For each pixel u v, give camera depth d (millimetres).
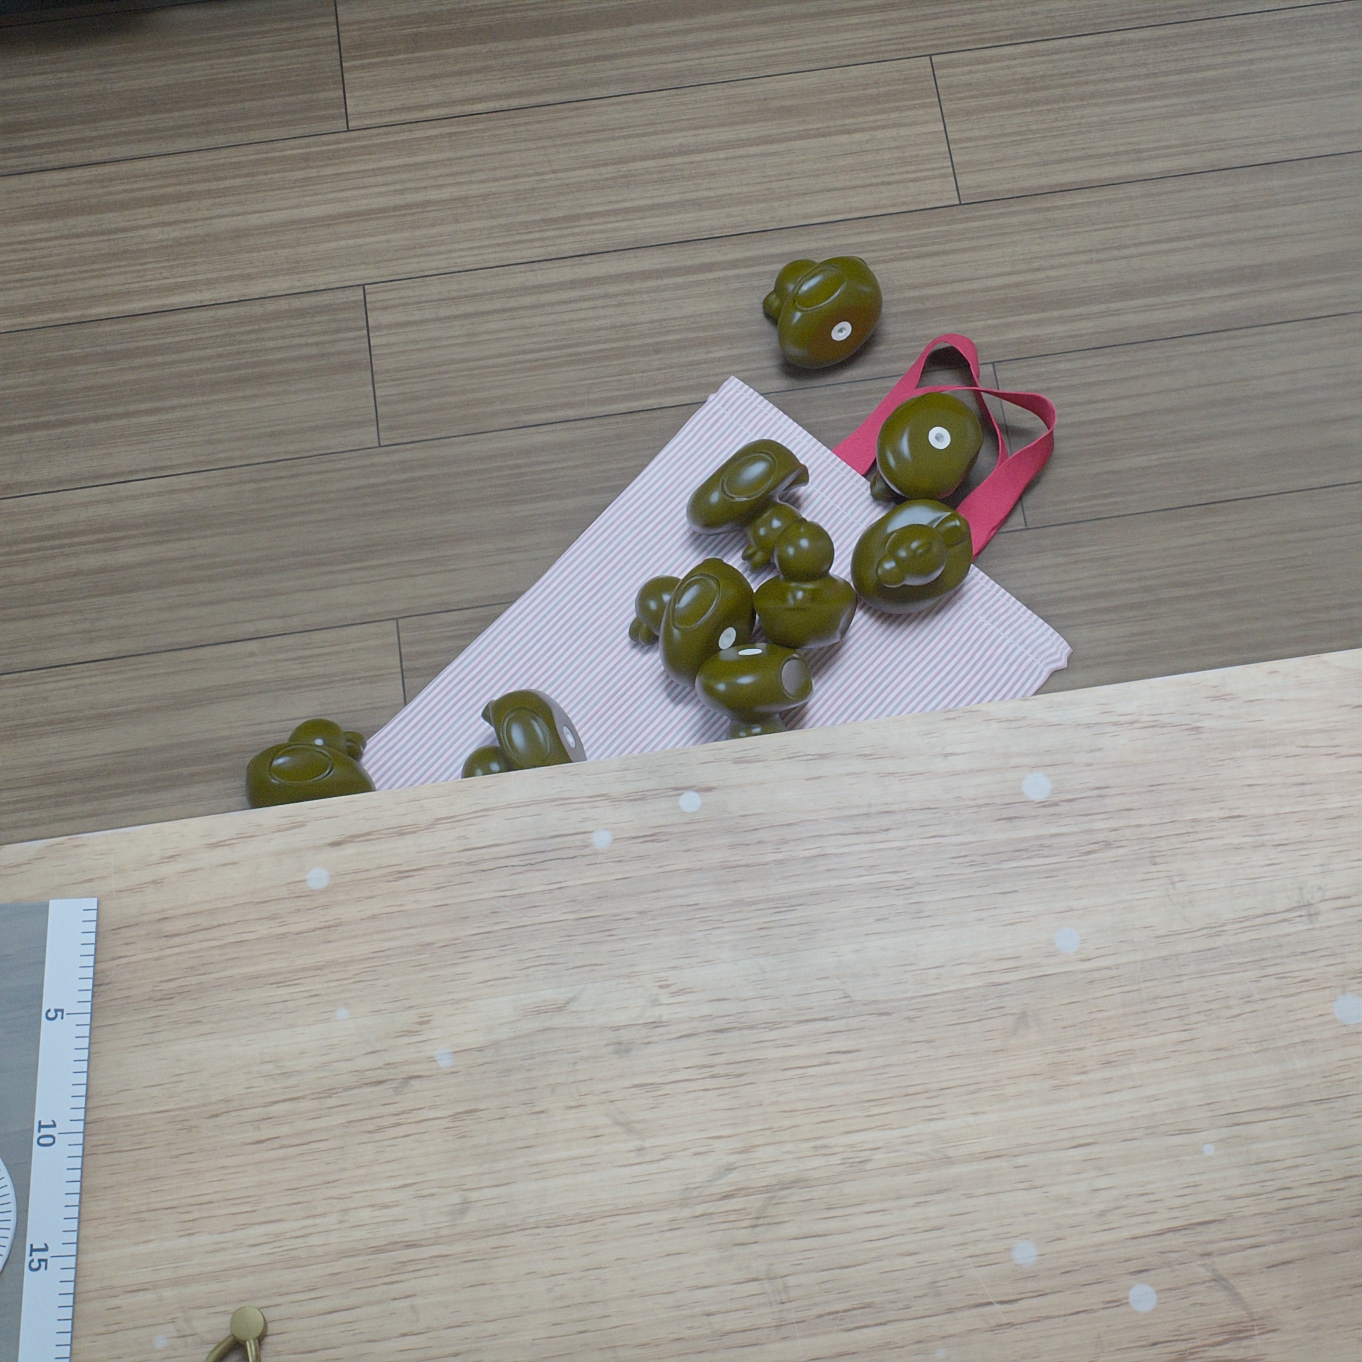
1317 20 2523
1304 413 2358
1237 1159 1294
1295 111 2483
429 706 2239
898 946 1336
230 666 2263
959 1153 1295
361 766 2172
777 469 2247
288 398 2364
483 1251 1277
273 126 2477
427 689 2246
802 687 2192
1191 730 1382
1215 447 2344
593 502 2324
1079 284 2410
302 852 1356
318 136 2472
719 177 2455
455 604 2285
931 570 2202
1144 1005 1324
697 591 2206
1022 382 2370
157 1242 1278
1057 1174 1291
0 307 2401
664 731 2226
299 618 2280
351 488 2329
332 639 2273
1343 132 2474
